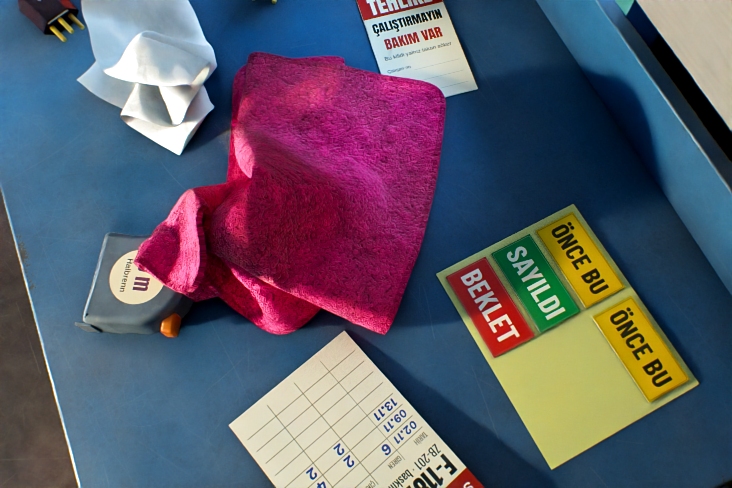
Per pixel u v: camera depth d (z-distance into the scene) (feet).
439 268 1.683
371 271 1.601
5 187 1.787
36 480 4.640
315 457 1.496
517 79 1.881
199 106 1.823
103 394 1.585
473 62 1.904
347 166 1.719
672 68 1.885
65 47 1.947
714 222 1.592
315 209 1.567
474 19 1.958
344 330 1.630
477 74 1.889
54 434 4.749
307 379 1.574
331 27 1.956
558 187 1.758
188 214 1.535
